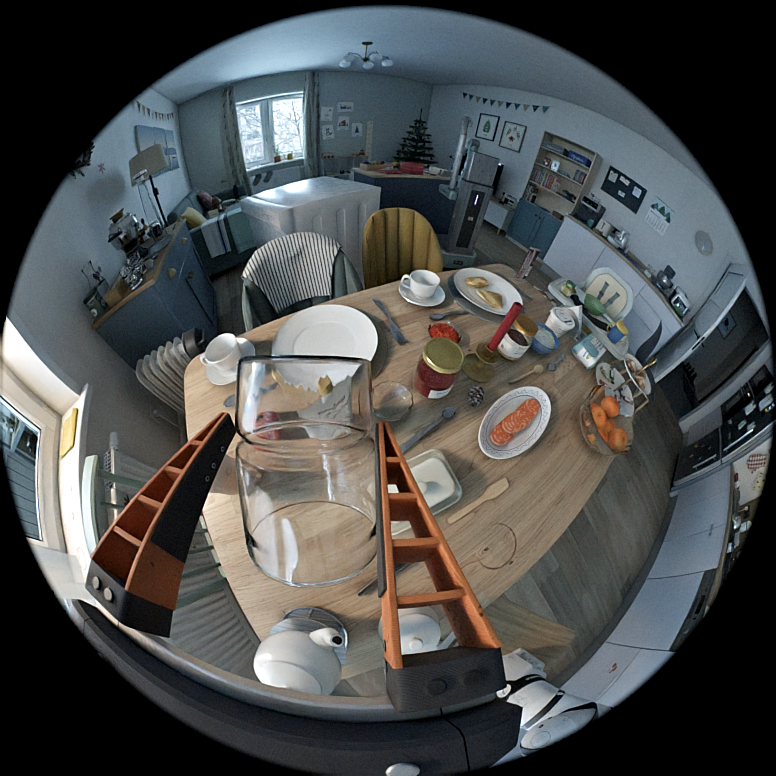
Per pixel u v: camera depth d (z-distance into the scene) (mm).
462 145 1045
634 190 915
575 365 614
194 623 350
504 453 436
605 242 1453
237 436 431
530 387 514
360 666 232
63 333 251
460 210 1469
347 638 260
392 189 1502
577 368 609
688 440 1189
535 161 1679
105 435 459
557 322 596
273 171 2533
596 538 957
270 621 262
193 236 1309
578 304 808
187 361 783
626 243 1408
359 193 959
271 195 932
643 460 1233
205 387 478
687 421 1324
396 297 671
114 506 272
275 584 303
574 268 1980
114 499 349
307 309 584
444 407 503
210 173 1977
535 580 866
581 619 672
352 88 1622
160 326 726
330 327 579
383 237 964
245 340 531
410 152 2730
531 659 250
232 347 508
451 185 1366
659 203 705
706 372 1655
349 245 1203
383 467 74
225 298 1715
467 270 754
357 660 240
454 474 419
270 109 1555
